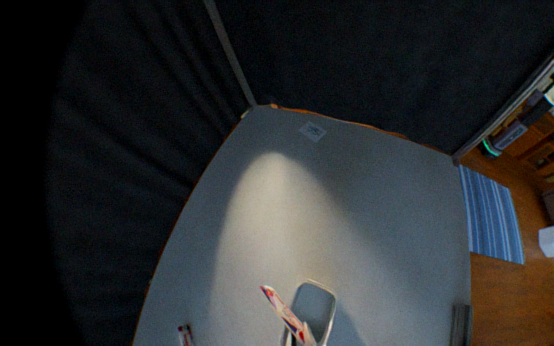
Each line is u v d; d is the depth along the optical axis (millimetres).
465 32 225
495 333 678
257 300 292
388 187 486
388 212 441
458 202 467
